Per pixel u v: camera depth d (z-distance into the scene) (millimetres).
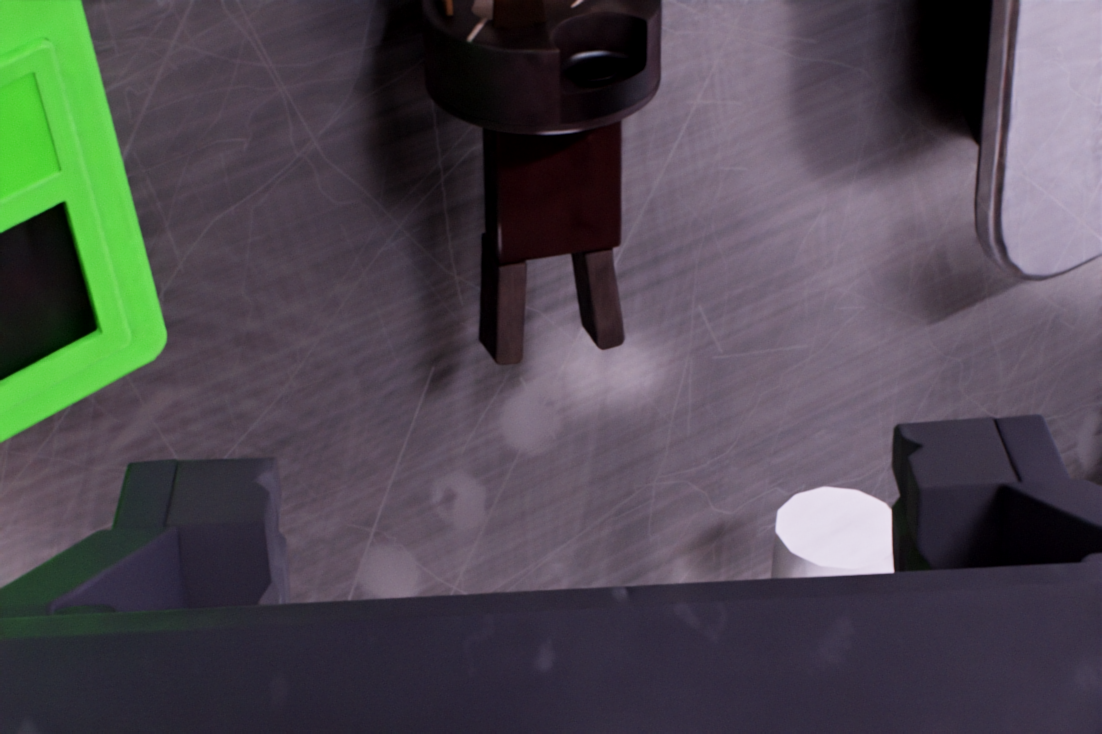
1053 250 484
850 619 217
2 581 402
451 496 454
